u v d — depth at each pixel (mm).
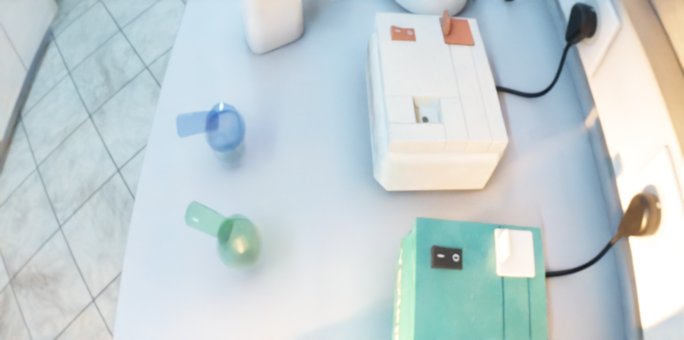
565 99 562
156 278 436
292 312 428
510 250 340
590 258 458
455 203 486
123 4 1909
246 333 417
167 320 417
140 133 1580
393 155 428
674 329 277
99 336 1240
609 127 413
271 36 551
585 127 542
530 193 494
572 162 516
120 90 1670
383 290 441
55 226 1396
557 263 456
